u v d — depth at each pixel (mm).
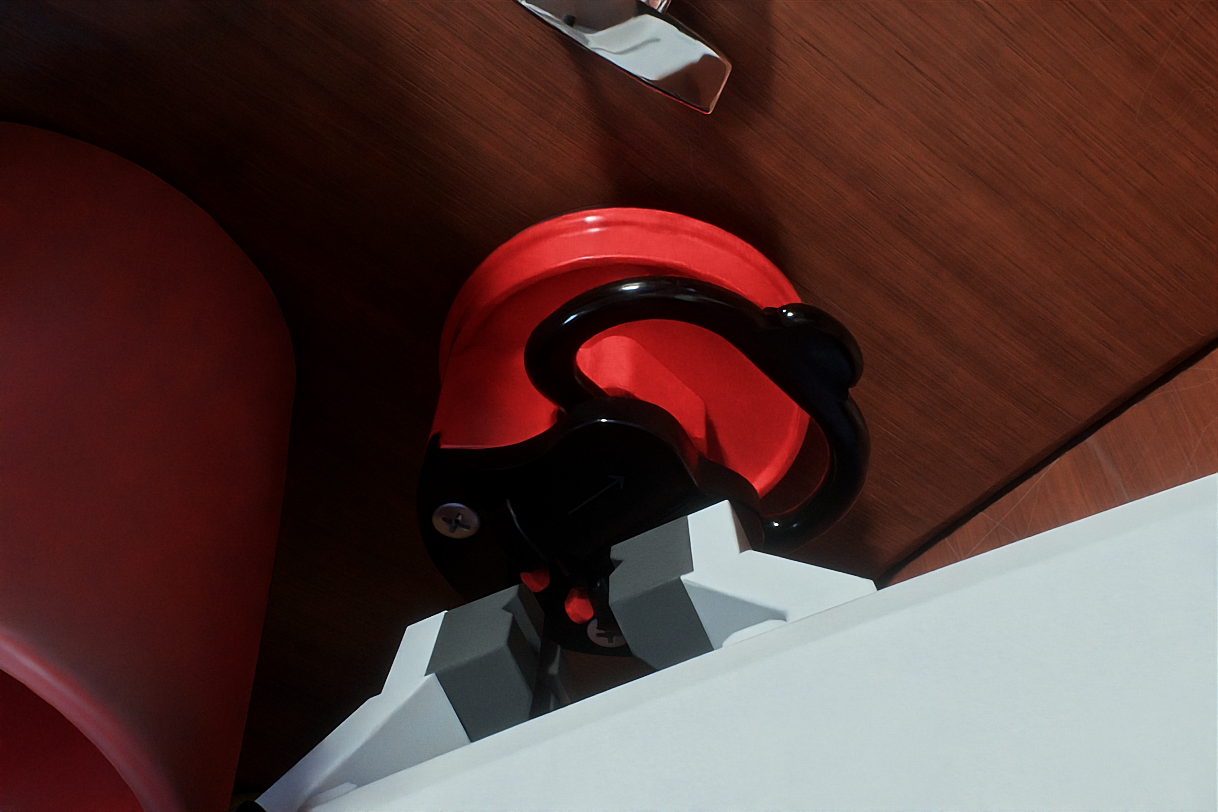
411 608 249
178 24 172
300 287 199
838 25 167
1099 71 169
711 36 168
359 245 193
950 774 63
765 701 75
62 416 131
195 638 134
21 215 156
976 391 205
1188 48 167
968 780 62
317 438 220
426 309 200
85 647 116
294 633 256
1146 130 174
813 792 66
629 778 74
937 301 194
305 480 227
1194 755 58
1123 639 67
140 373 147
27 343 136
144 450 139
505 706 123
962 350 200
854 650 76
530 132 179
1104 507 200
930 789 62
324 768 110
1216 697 60
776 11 166
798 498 223
